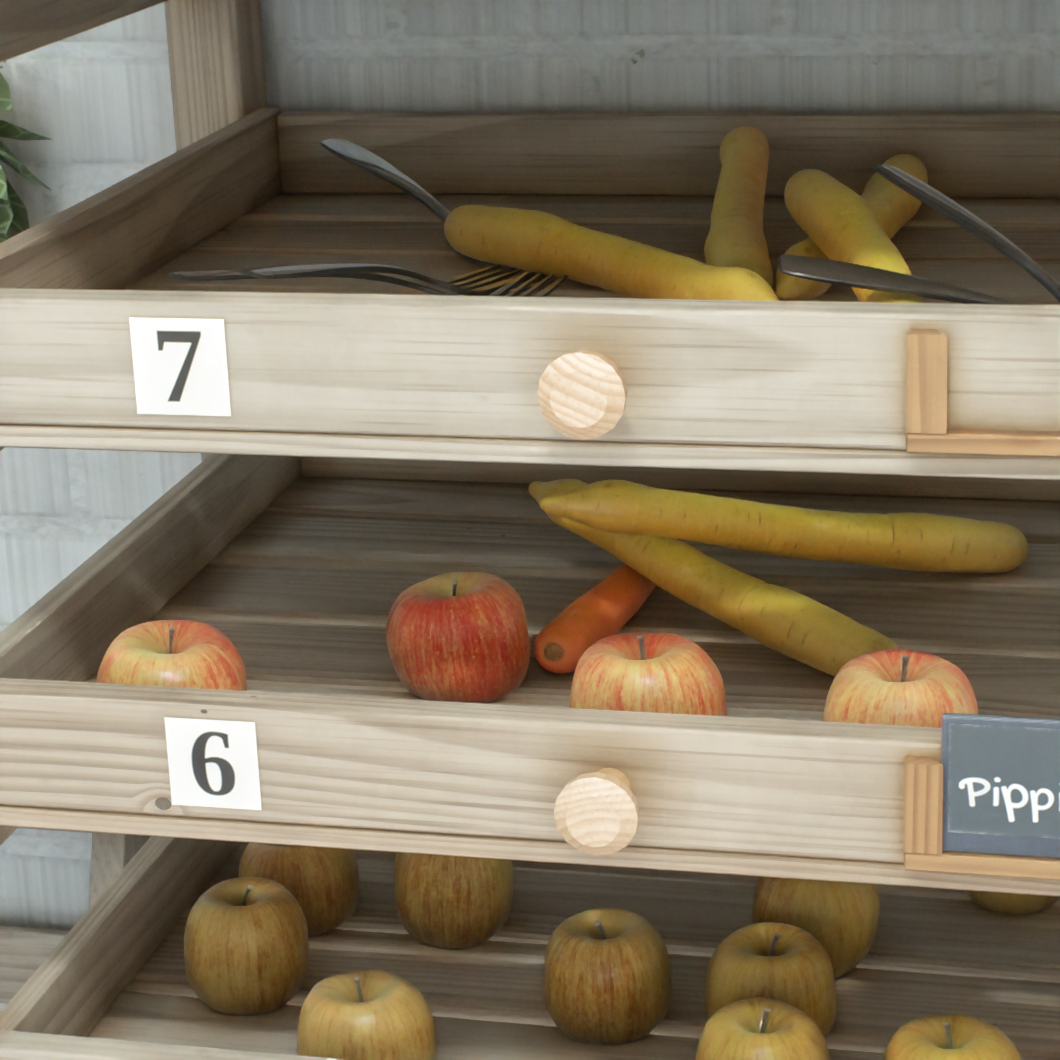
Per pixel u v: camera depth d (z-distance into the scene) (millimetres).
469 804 1094
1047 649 1283
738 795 1065
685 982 1333
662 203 1469
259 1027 1307
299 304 1043
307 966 1332
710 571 1295
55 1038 1194
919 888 1431
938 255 1321
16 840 1778
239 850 1522
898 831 1053
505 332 1026
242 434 1067
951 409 994
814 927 1314
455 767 1090
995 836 1039
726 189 1333
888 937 1371
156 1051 1179
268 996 1310
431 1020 1227
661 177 1483
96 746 1127
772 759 1056
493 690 1230
